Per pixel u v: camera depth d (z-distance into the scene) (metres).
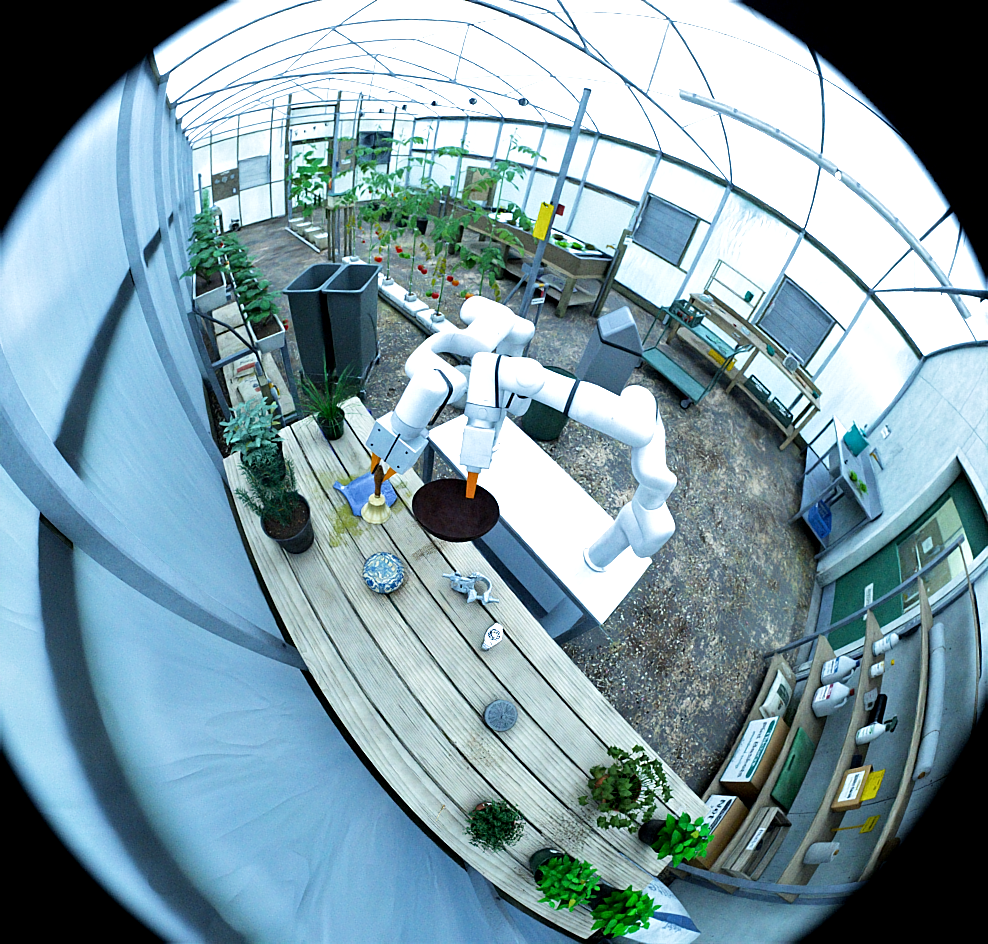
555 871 0.414
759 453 3.205
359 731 0.701
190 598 0.488
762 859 0.521
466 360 2.818
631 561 1.216
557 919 0.402
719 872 0.538
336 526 1.013
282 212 5.788
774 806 0.710
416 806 0.611
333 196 3.055
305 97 3.341
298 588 0.879
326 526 1.006
